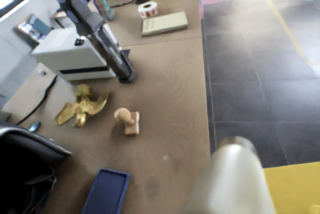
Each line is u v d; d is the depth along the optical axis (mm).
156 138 311
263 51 1621
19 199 262
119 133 336
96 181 275
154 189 259
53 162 266
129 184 272
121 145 318
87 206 254
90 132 353
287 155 1037
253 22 1938
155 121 335
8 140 214
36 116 421
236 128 1212
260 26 1865
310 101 1215
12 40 1850
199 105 335
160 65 437
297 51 1529
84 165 309
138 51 499
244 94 1372
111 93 412
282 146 1075
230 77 1513
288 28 1745
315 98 1221
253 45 1703
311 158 1000
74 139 351
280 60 1508
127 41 548
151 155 293
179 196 246
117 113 275
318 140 1050
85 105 354
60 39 389
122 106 378
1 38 1744
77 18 249
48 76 522
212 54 1754
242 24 1960
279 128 1146
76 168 309
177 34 509
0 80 1728
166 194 251
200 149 281
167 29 527
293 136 1096
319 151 1013
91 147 330
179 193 248
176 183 257
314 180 274
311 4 1909
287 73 1407
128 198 259
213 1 2456
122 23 637
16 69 1886
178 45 474
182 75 397
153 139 311
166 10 624
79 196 277
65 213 266
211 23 2114
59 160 274
